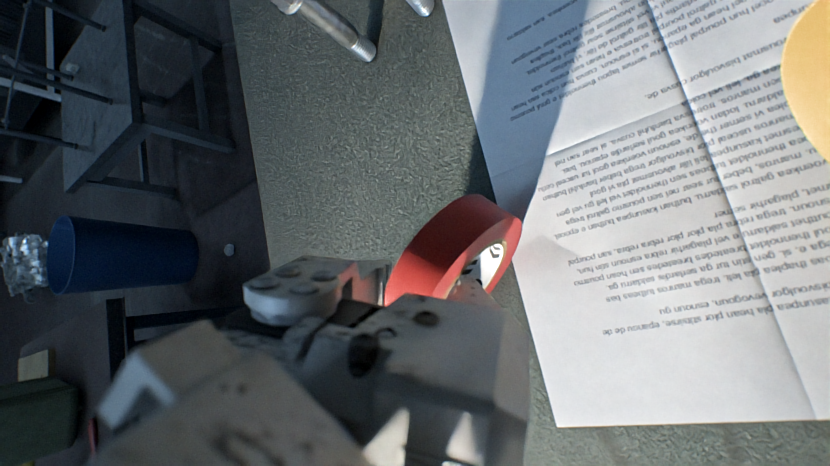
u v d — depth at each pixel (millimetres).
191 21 2097
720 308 133
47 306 3067
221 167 1841
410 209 206
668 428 139
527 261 170
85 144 1607
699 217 137
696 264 137
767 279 127
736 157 133
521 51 178
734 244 132
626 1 155
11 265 2777
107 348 1054
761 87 131
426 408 56
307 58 260
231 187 1784
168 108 2174
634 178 149
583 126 161
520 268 171
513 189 175
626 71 153
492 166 182
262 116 283
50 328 2994
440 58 202
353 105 234
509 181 177
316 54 256
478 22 191
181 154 2059
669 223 142
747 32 134
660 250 143
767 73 130
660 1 149
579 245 159
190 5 2115
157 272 1741
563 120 165
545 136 169
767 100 130
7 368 3556
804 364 121
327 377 65
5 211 3970
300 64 264
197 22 2060
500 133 181
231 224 1765
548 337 163
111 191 2531
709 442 132
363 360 64
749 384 127
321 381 65
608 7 159
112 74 1498
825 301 119
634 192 149
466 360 64
